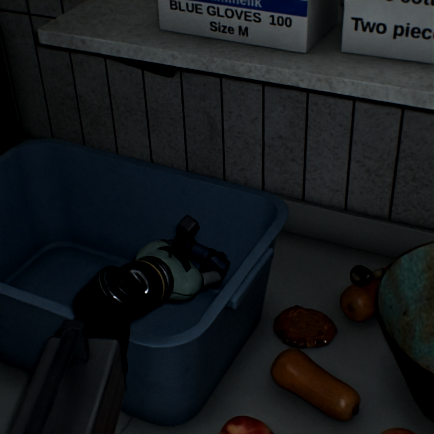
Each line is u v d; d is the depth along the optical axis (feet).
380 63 3.024
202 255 3.237
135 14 3.587
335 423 3.311
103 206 4.169
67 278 4.175
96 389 2.107
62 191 4.268
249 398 3.446
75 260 4.304
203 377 3.231
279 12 3.079
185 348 2.943
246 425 3.002
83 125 4.793
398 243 4.156
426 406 3.224
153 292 2.720
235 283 3.107
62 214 4.347
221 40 3.284
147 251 2.993
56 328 3.174
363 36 3.048
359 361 3.605
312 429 3.290
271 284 4.089
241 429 2.997
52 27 3.492
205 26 3.286
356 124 3.911
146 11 3.614
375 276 3.793
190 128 4.418
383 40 3.023
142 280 2.708
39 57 4.637
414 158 3.871
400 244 4.153
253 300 3.557
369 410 3.362
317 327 3.752
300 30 3.078
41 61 4.648
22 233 4.229
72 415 2.022
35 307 3.142
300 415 3.355
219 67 3.151
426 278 3.527
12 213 4.132
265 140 4.226
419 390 3.145
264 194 3.636
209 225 3.865
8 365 3.676
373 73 2.951
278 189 4.379
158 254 2.952
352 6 2.997
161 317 3.887
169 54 3.227
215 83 4.162
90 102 4.656
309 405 3.399
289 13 3.060
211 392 3.439
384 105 3.780
